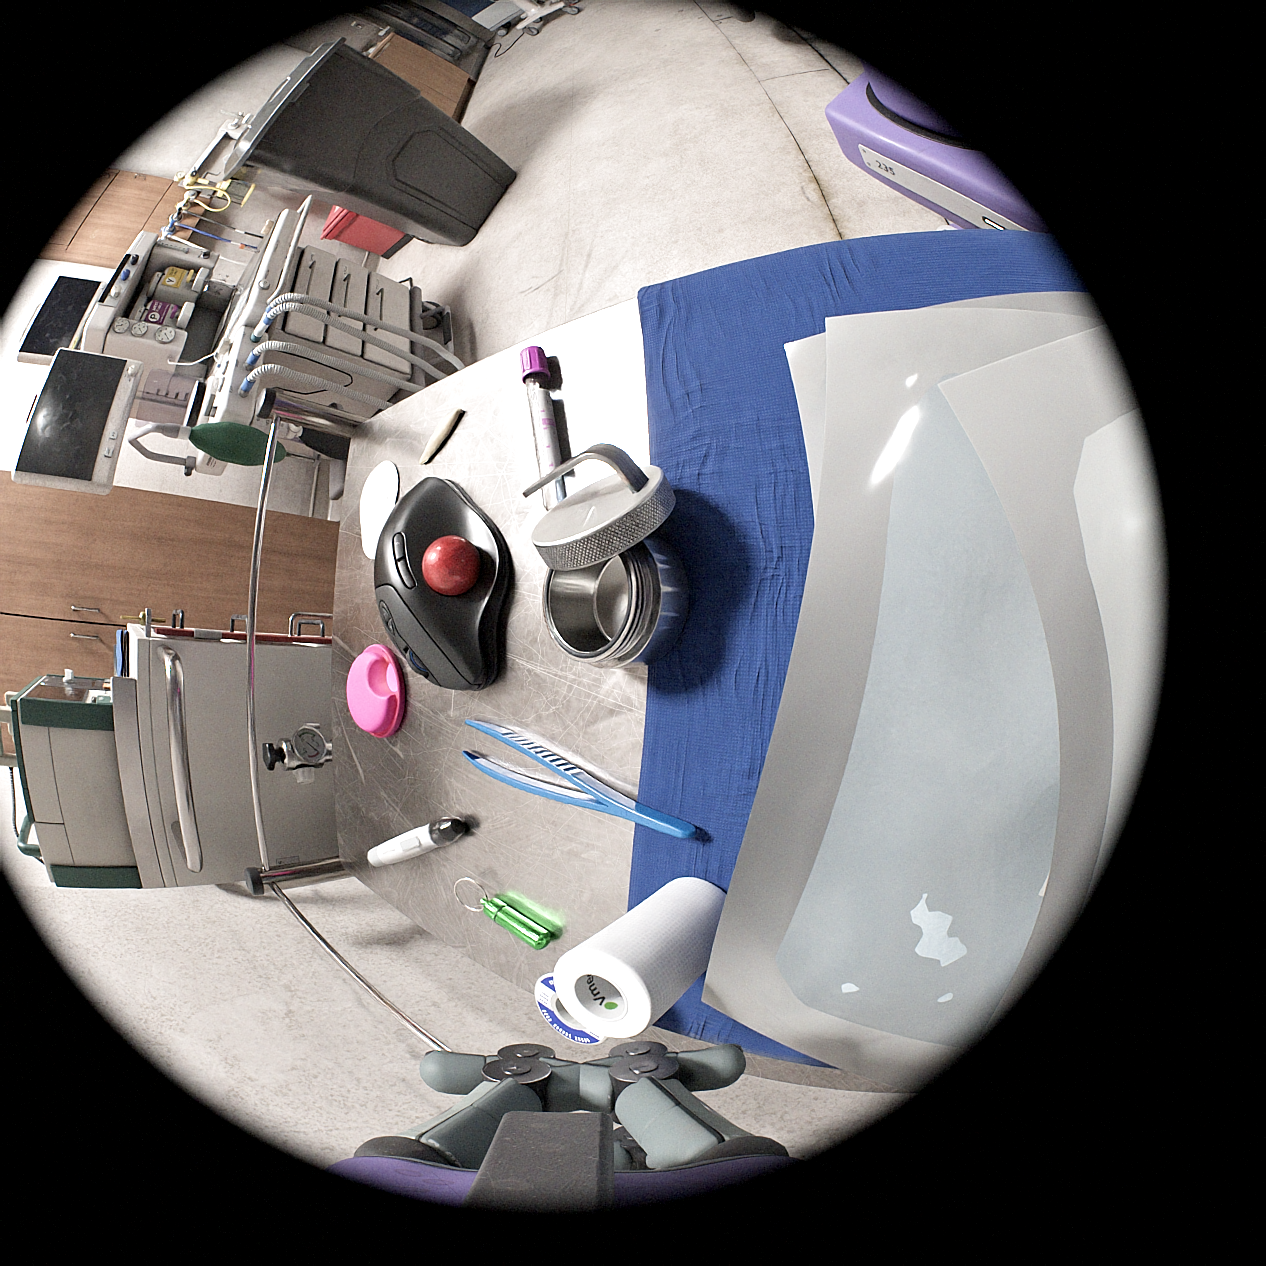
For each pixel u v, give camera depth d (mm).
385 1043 240
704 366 217
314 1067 191
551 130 1590
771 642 191
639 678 231
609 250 1323
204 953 278
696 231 1126
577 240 1415
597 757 241
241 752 562
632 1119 61
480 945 284
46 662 919
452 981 339
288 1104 144
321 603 1761
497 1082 76
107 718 427
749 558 200
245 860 539
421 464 354
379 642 374
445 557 273
